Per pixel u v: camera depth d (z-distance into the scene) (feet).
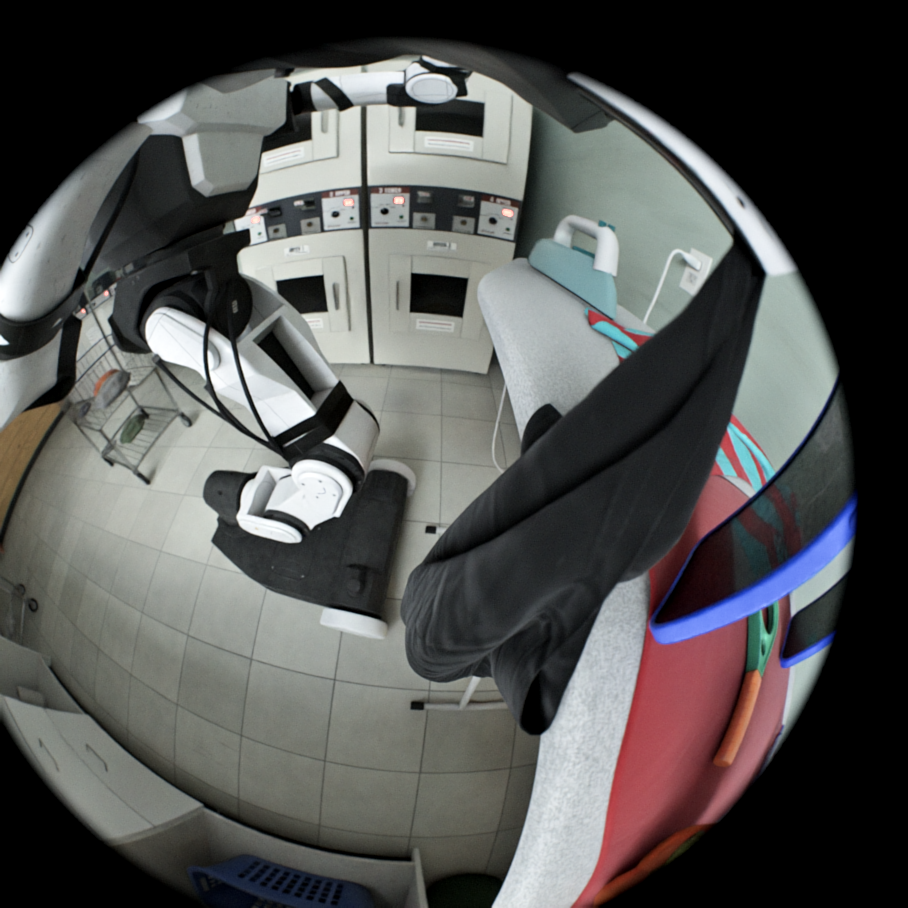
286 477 2.517
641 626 0.267
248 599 2.962
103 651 2.178
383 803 1.723
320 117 1.139
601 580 0.223
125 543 3.201
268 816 1.439
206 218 0.531
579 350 0.653
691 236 0.518
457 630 0.358
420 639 0.421
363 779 1.901
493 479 3.939
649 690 0.211
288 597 3.011
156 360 0.885
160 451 4.258
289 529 2.333
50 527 3.134
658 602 0.273
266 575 2.594
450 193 2.421
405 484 3.153
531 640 0.353
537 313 0.786
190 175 0.284
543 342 0.651
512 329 0.679
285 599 2.996
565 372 0.571
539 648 0.301
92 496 3.663
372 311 4.350
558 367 0.580
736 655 0.186
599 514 0.212
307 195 2.465
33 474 4.070
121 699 1.861
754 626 0.182
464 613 0.350
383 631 2.448
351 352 5.126
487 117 1.054
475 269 3.398
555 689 0.259
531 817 0.169
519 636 0.433
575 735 0.207
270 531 2.382
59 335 0.205
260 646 2.672
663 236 0.790
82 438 4.737
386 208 2.707
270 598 2.990
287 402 1.241
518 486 0.351
